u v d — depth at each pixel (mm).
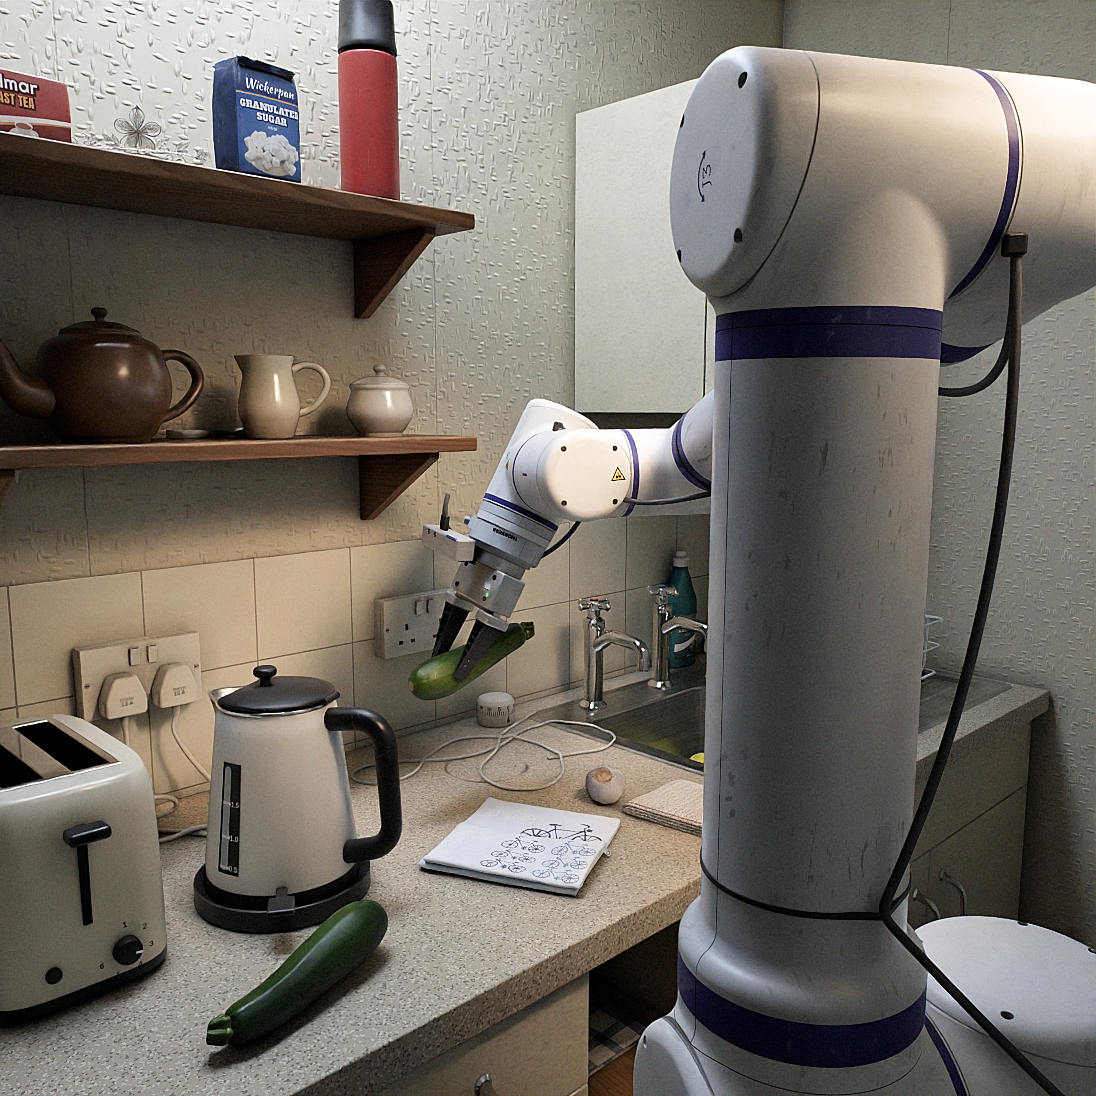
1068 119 547
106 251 1172
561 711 1663
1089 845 1783
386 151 1266
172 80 1205
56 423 1047
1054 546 1777
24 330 1119
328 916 988
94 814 843
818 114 504
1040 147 539
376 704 1504
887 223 522
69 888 831
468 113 1520
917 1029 604
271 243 1316
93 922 847
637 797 1267
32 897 812
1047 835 1835
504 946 942
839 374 533
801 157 502
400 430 1321
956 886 1579
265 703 973
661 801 1254
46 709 1171
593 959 970
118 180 1021
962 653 1917
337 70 1358
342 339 1406
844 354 531
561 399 1720
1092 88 571
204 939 954
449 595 1253
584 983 1002
